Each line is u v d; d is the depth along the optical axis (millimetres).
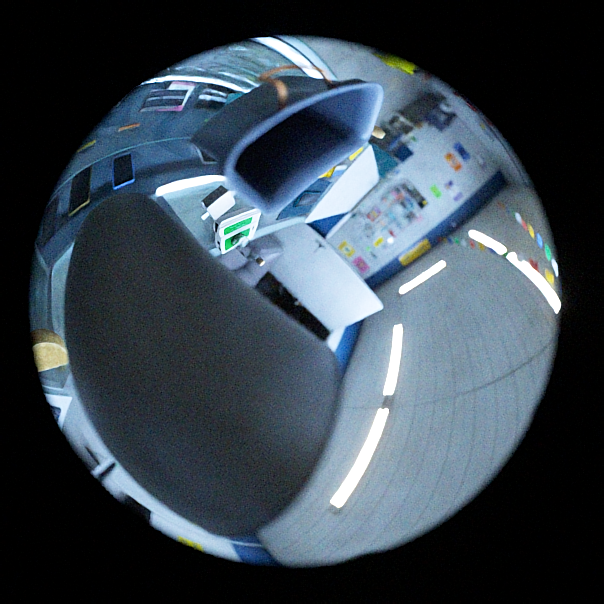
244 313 86
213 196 188
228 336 67
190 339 53
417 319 1678
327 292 2059
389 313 2448
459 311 1011
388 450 651
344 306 2036
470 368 547
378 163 1647
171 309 54
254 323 85
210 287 80
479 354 519
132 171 111
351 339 2592
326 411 68
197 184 434
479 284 815
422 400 814
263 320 94
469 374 524
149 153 133
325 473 789
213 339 61
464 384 518
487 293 655
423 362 1131
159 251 65
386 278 3411
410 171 1579
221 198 192
